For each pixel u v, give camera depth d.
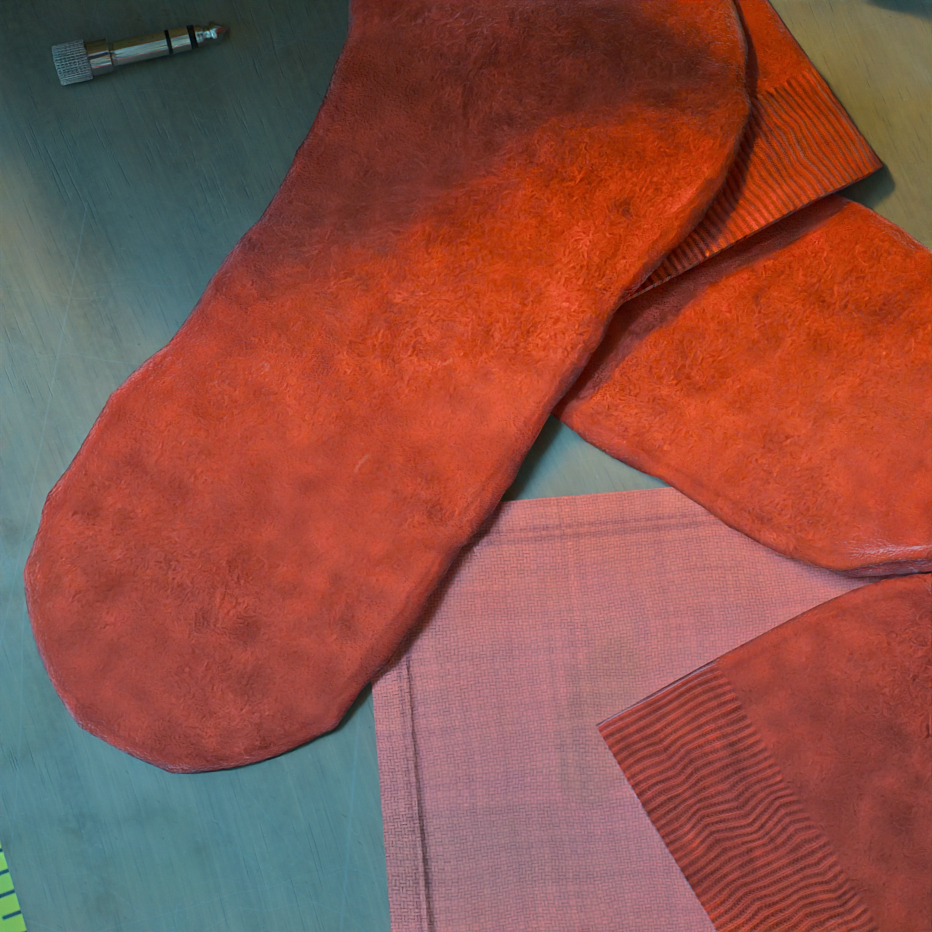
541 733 0.388
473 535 0.399
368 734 0.390
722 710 0.384
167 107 0.426
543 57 0.409
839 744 0.382
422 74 0.411
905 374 0.405
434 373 0.401
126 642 0.388
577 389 0.403
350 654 0.387
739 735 0.382
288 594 0.391
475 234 0.406
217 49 0.430
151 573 0.392
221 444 0.394
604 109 0.405
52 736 0.389
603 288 0.398
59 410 0.407
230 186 0.421
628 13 0.416
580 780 0.386
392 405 0.399
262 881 0.382
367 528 0.393
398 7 0.416
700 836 0.377
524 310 0.401
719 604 0.395
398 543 0.392
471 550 0.398
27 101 0.426
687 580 0.396
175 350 0.403
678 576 0.397
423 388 0.401
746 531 0.394
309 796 0.387
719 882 0.375
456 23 0.414
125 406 0.395
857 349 0.406
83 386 0.409
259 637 0.389
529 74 0.407
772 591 0.396
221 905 0.381
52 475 0.404
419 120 0.410
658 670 0.392
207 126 0.425
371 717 0.391
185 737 0.384
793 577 0.397
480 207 0.407
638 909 0.379
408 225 0.410
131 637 0.389
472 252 0.405
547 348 0.398
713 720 0.383
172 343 0.406
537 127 0.405
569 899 0.379
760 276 0.410
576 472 0.405
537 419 0.398
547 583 0.396
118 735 0.384
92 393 0.408
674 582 0.396
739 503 0.394
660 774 0.380
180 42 0.424
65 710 0.391
